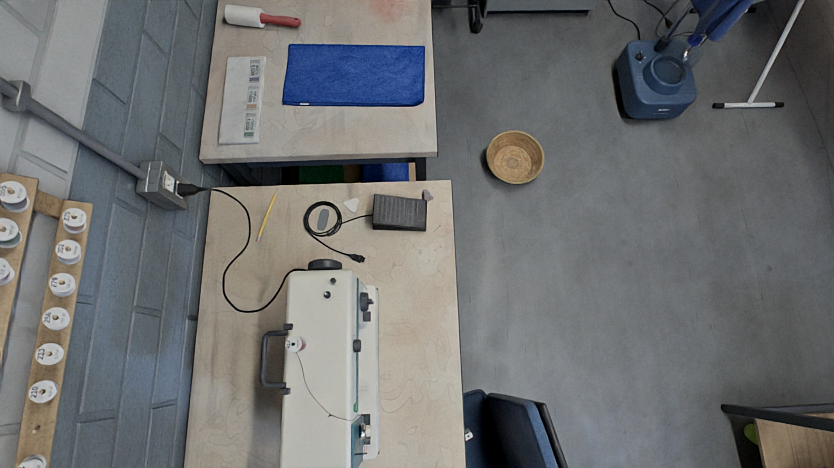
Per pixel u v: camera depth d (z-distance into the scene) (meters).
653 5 2.359
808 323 1.922
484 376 1.838
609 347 1.879
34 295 0.648
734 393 1.838
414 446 1.045
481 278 1.949
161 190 0.903
